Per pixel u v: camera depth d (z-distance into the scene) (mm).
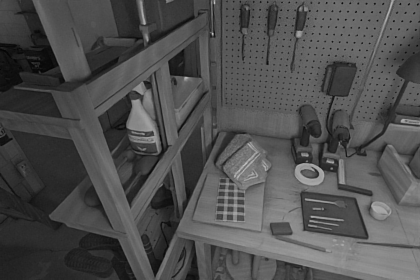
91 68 595
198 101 1115
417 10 815
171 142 819
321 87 1041
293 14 910
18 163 1987
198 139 2813
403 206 910
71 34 409
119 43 742
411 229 833
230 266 1447
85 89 415
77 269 923
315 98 1075
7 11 4139
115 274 984
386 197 945
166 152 797
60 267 1659
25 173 2018
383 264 740
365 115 1064
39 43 4335
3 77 4120
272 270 1424
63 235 1853
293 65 982
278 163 1112
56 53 417
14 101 473
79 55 431
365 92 1008
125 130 2987
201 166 2445
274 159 1135
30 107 453
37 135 2932
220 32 1038
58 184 2280
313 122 953
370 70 956
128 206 602
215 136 1378
